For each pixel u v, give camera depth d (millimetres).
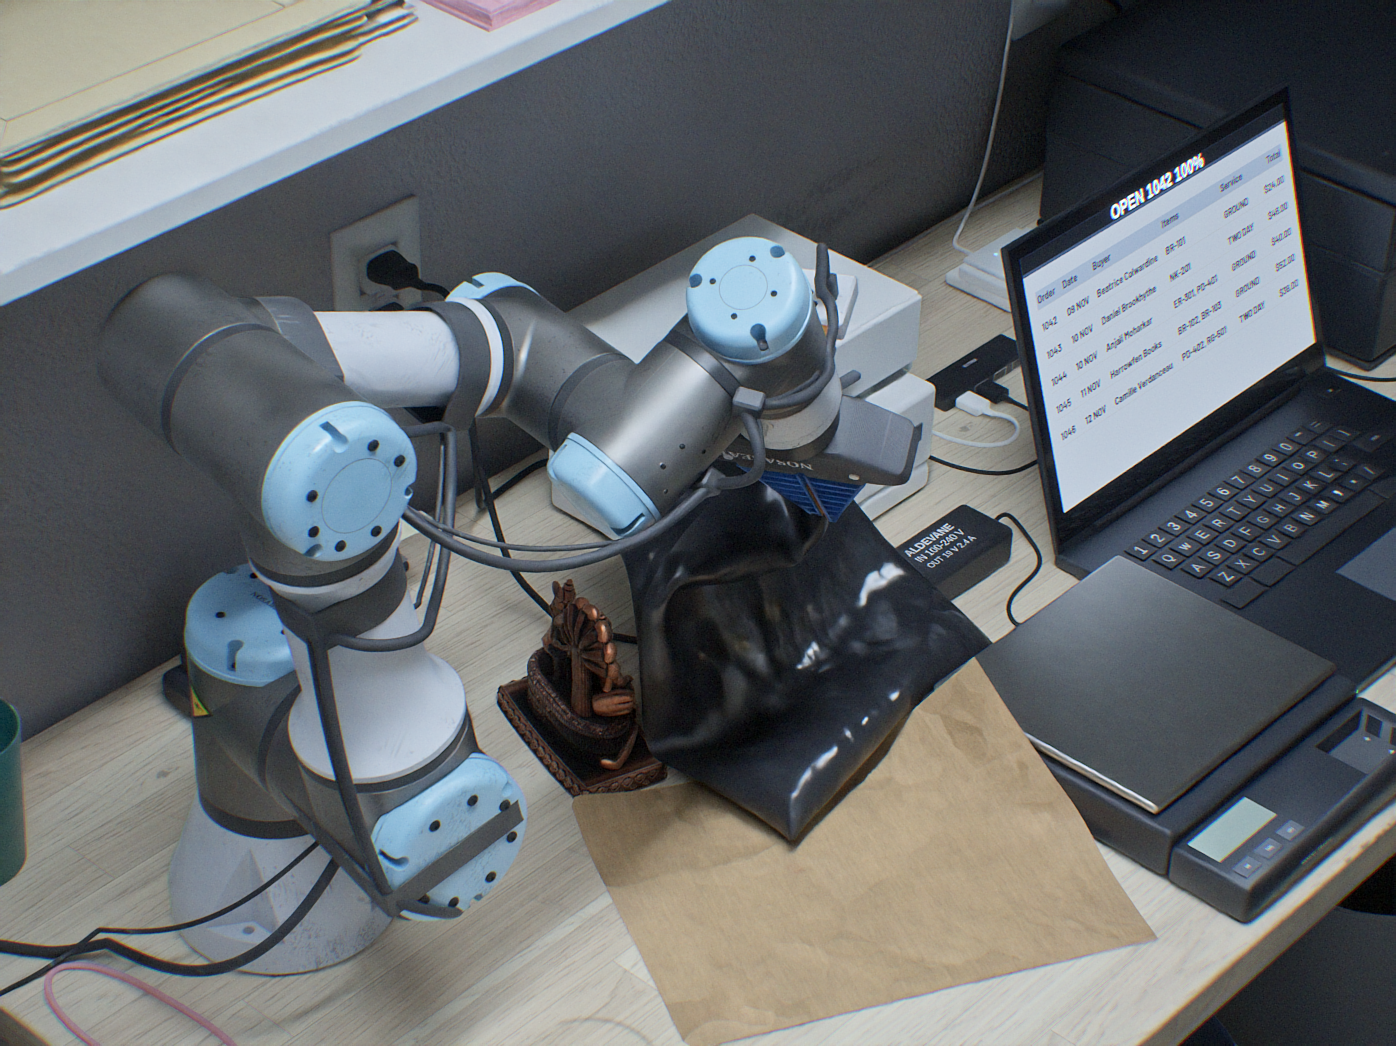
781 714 1941
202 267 1895
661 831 1878
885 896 1838
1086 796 1872
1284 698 1931
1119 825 1863
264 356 1490
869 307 2088
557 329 1665
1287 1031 2604
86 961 1778
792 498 1863
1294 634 2040
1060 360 2074
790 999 1767
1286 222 2238
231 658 1681
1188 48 2387
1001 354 2303
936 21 2383
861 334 2069
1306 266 2263
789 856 1864
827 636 1982
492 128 2044
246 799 1724
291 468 1442
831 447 1752
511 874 1845
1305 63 2372
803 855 1865
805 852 1867
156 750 1927
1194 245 2163
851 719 1902
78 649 1951
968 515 2107
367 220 1982
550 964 1785
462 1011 1753
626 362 1646
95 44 1556
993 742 1906
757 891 1838
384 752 1581
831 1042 1743
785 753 1883
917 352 2324
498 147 2056
